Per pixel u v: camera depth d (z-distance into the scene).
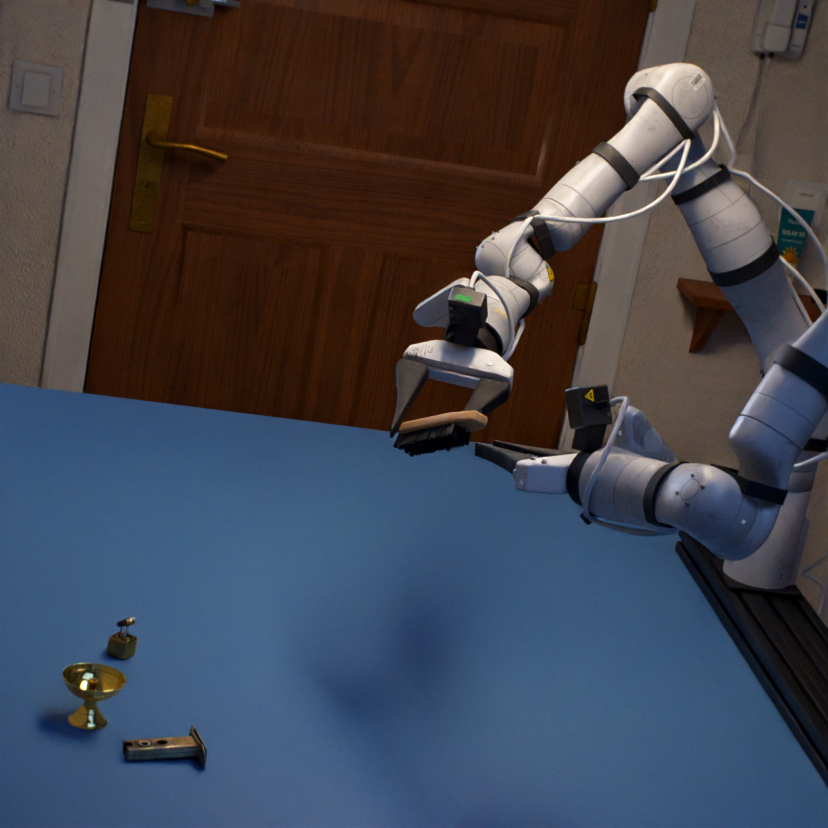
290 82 4.159
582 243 4.329
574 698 2.881
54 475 3.285
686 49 4.237
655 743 2.800
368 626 2.977
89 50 4.073
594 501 2.433
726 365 4.446
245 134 4.182
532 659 2.972
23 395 3.584
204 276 4.250
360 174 4.228
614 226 4.314
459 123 4.226
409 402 2.764
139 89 4.122
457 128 4.228
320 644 2.897
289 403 4.358
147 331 4.265
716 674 3.034
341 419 4.374
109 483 3.294
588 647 3.042
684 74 3.036
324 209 4.239
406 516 3.382
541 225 2.974
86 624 2.830
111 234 4.198
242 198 4.211
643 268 4.359
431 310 2.863
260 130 4.185
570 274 4.345
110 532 3.122
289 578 3.081
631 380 4.428
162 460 3.421
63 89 4.102
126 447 3.446
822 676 2.998
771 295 3.153
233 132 4.178
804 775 2.791
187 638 2.843
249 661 2.812
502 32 4.187
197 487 3.341
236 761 2.560
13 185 4.143
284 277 4.272
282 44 4.135
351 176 4.226
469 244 4.299
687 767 2.753
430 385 4.379
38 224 4.172
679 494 2.314
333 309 4.302
